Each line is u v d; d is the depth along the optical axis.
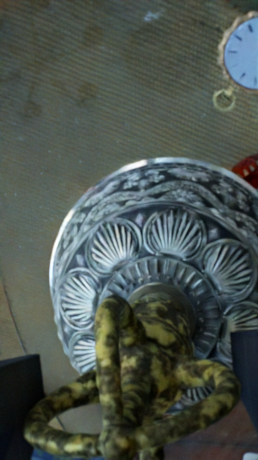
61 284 0.166
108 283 0.155
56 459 1.646
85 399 0.104
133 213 0.160
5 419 0.088
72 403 0.102
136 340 0.103
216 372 0.096
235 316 0.153
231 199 0.183
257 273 0.158
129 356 0.102
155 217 0.157
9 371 0.091
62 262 0.186
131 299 0.152
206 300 0.152
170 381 0.102
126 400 0.089
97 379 0.081
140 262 0.154
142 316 0.115
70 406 0.102
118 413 0.079
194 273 0.152
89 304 0.157
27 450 0.096
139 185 0.186
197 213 0.159
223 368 0.096
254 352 0.094
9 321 1.406
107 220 0.162
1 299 1.375
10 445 0.089
